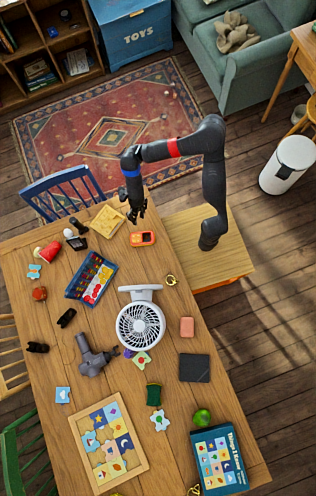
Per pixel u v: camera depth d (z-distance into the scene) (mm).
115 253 1364
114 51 2381
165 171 2265
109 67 2537
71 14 2167
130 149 967
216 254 1403
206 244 1276
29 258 1396
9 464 1083
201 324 1252
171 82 2464
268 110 2151
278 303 1957
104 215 1396
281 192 2091
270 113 2316
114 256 1361
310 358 1857
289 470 1721
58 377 1250
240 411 1157
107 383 1227
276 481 1713
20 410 1935
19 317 1330
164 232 1368
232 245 1407
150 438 1162
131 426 1167
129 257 1353
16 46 2113
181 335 1225
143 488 1122
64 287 1345
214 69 2002
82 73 2486
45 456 1854
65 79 2486
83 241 1387
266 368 1866
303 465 1720
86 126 2432
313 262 2003
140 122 2394
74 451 1175
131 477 1124
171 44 2513
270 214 2113
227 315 1967
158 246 1354
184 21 2169
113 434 1167
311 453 1732
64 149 2396
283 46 1729
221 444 1098
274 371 1857
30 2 2135
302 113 2278
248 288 2000
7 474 1061
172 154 878
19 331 1314
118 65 2506
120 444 1156
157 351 1240
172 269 1322
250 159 2234
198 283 1377
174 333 1253
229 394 1176
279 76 1995
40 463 1847
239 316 1958
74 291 1195
